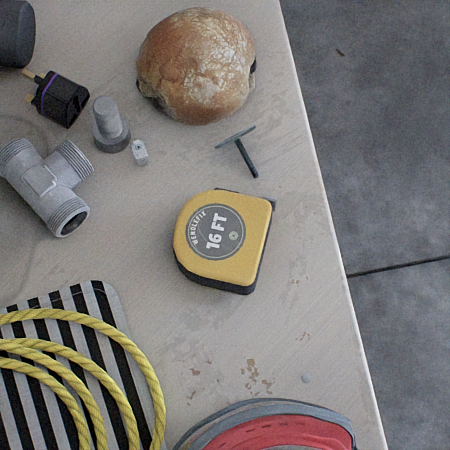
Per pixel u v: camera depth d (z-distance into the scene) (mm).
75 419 919
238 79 975
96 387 933
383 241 1784
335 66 1878
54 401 930
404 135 1838
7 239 979
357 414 928
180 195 988
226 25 978
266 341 948
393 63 1878
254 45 1031
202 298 960
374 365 1724
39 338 947
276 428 856
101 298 956
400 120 1846
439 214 1796
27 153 969
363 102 1857
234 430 853
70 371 931
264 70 1024
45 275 969
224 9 1043
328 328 950
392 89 1863
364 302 1754
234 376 939
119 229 980
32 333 948
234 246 931
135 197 989
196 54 961
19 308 955
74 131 1009
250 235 934
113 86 1022
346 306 955
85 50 1033
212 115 983
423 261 1782
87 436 914
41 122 1012
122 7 1046
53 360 933
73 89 980
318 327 950
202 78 962
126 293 962
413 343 1733
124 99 1017
